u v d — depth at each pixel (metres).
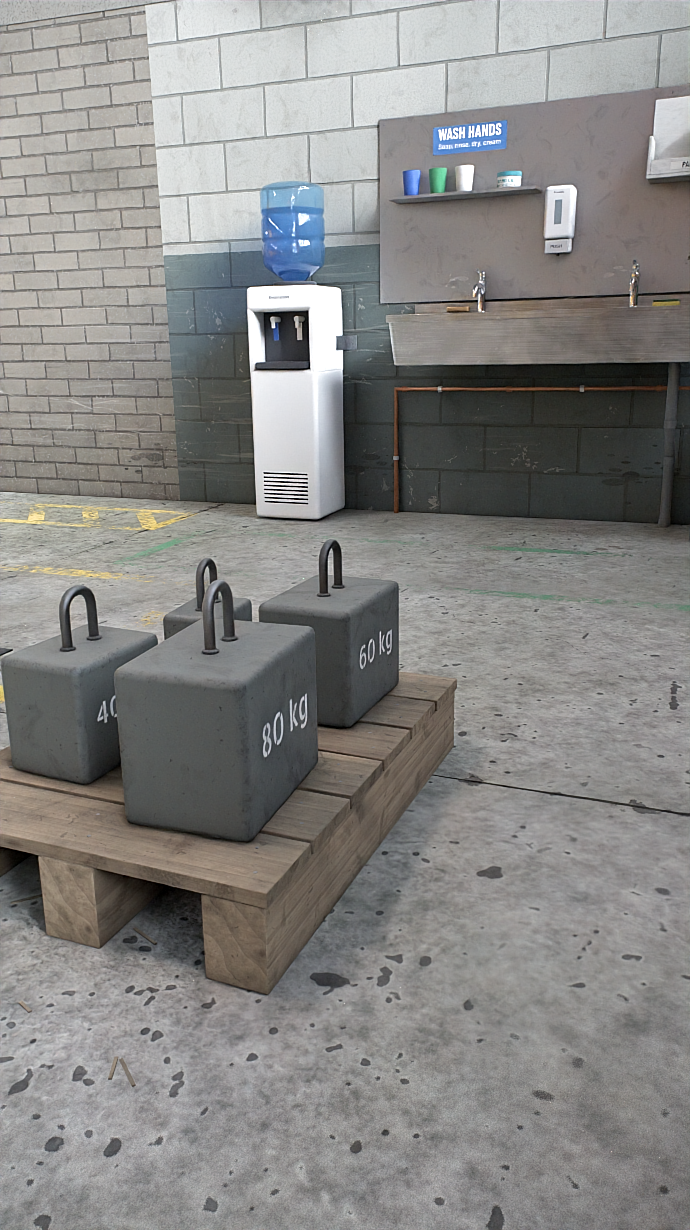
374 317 4.200
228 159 4.253
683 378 3.816
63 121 4.492
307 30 3.991
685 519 3.952
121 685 1.239
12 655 1.428
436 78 3.858
